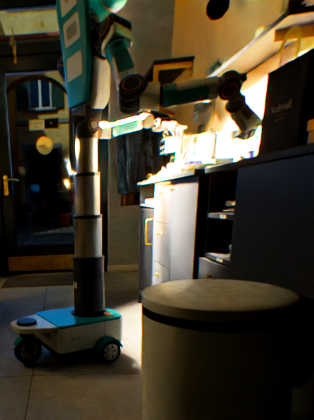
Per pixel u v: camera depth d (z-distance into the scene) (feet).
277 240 3.708
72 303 10.732
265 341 2.646
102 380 6.142
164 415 3.005
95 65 5.930
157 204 8.062
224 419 2.772
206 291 2.961
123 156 12.661
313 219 3.215
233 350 2.649
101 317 6.809
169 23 12.894
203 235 5.856
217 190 5.604
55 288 12.662
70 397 5.667
